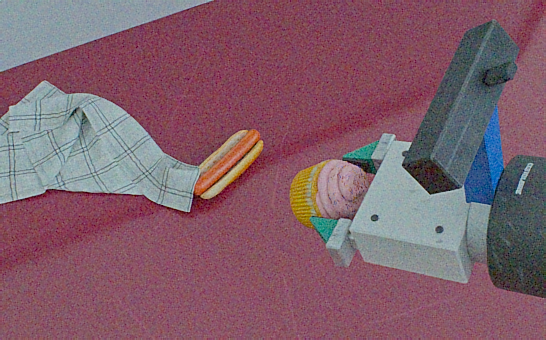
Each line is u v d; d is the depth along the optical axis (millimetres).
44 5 1030
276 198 999
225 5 1177
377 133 1058
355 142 1049
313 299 926
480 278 947
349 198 586
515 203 478
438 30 1163
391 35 1154
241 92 1089
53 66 1104
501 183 490
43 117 1049
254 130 1006
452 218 519
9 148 1021
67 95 1061
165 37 1139
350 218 600
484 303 930
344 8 1181
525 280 485
